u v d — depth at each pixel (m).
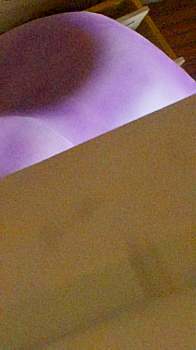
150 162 0.057
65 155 0.071
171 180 0.051
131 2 0.482
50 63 0.191
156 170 0.055
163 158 0.057
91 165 0.064
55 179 0.065
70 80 0.182
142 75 0.182
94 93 0.177
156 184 0.052
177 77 0.189
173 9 0.531
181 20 0.530
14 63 0.197
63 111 0.172
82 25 0.195
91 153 0.068
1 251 0.053
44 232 0.053
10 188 0.068
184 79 0.191
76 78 0.181
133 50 0.186
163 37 0.479
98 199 0.054
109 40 0.188
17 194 0.065
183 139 0.059
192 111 0.066
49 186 0.063
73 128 0.167
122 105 0.178
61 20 0.199
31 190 0.065
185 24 0.530
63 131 0.163
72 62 0.187
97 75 0.180
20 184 0.068
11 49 0.200
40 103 0.178
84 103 0.175
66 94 0.178
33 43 0.198
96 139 0.072
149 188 0.052
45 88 0.185
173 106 0.071
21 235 0.054
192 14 0.534
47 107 0.175
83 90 0.177
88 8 0.498
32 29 0.201
